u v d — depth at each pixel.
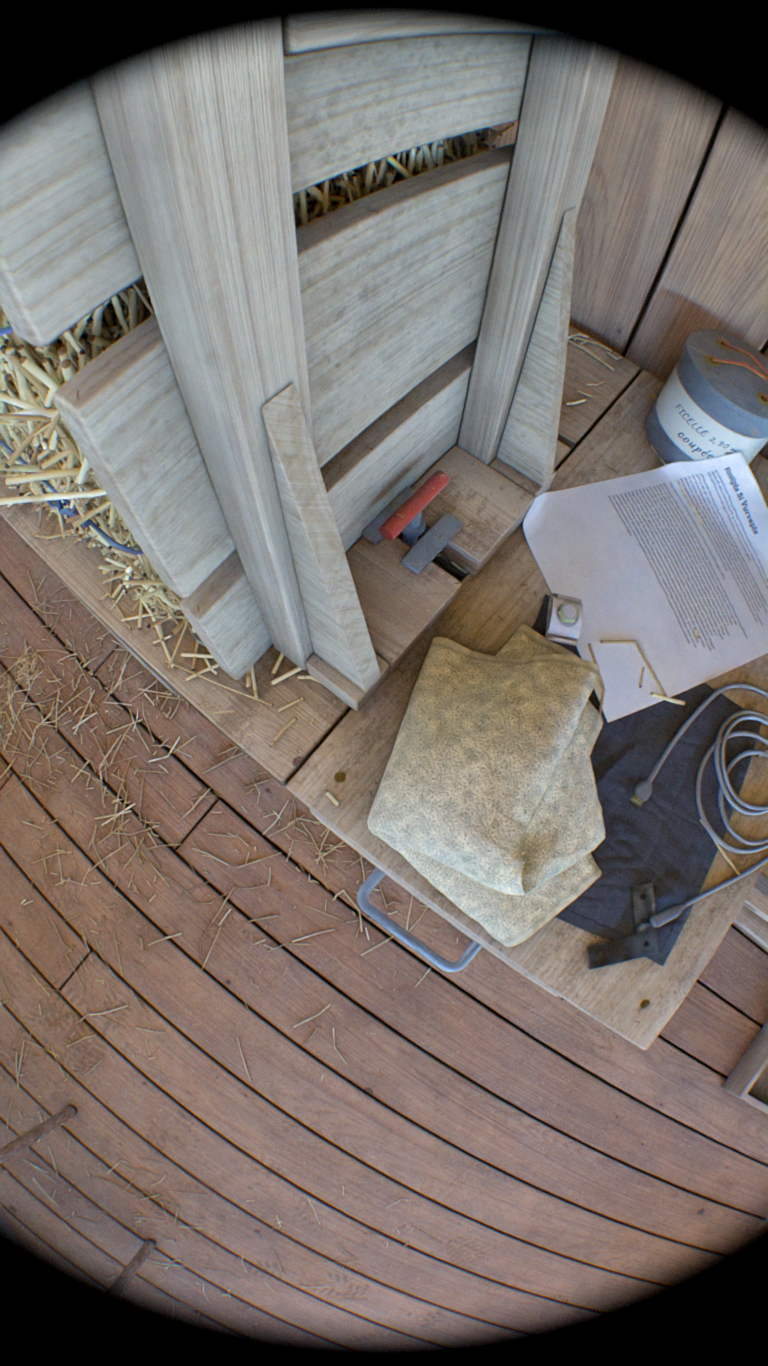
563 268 0.301
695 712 0.468
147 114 0.082
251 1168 0.908
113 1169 0.883
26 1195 0.815
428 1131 0.959
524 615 0.496
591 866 0.427
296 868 1.110
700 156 0.331
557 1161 0.922
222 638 0.393
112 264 0.137
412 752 0.416
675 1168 0.896
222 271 0.138
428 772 0.402
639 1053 1.000
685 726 0.464
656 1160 0.908
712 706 0.475
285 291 0.165
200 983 1.037
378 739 0.462
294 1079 0.982
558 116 0.193
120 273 0.143
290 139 0.143
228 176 0.110
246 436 0.209
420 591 0.466
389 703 0.470
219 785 1.158
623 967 0.410
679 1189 0.874
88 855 1.104
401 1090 0.981
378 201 0.216
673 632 0.495
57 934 1.047
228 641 0.404
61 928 1.051
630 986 0.405
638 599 0.504
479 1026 1.026
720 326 0.494
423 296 0.295
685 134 0.318
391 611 0.461
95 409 0.178
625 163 0.393
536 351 0.376
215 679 0.473
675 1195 0.868
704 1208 0.844
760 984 1.037
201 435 0.227
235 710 0.465
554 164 0.225
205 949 1.059
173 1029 1.003
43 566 1.296
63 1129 0.900
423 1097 0.976
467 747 0.407
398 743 0.433
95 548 0.507
